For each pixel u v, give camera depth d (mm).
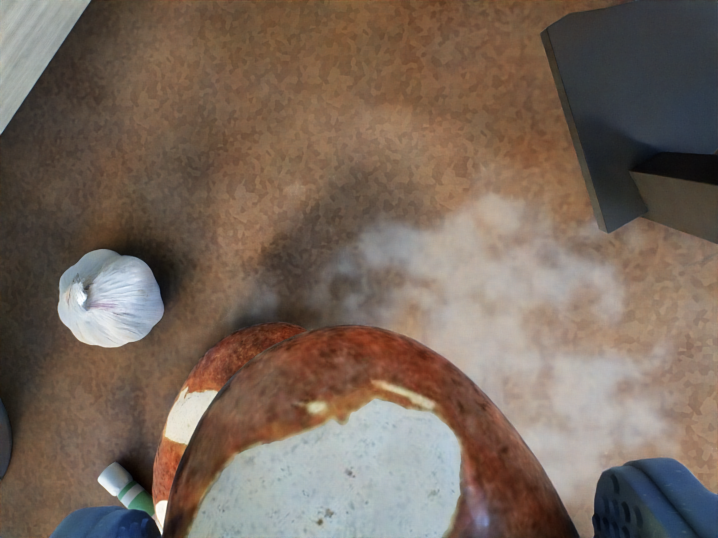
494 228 284
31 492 362
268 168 311
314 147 304
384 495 88
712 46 216
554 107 274
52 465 357
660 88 220
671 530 79
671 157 209
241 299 319
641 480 91
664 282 266
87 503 352
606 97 222
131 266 304
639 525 87
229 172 317
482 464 95
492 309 286
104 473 333
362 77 296
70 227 345
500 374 287
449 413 97
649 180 209
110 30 331
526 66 276
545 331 280
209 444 99
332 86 300
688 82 219
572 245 275
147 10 324
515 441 103
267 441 93
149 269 315
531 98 276
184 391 288
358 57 296
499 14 278
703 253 261
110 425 345
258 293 317
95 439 348
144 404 338
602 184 229
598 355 275
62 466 355
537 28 274
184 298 328
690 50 217
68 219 345
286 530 87
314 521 87
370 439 91
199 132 320
